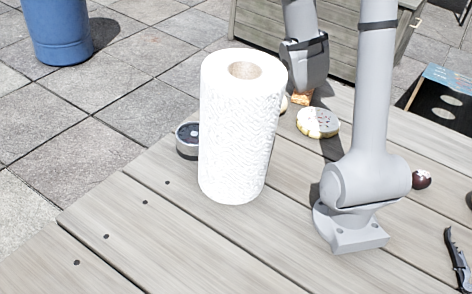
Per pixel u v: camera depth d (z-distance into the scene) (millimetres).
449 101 2217
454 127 2031
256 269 525
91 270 502
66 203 1483
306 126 742
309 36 720
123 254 523
